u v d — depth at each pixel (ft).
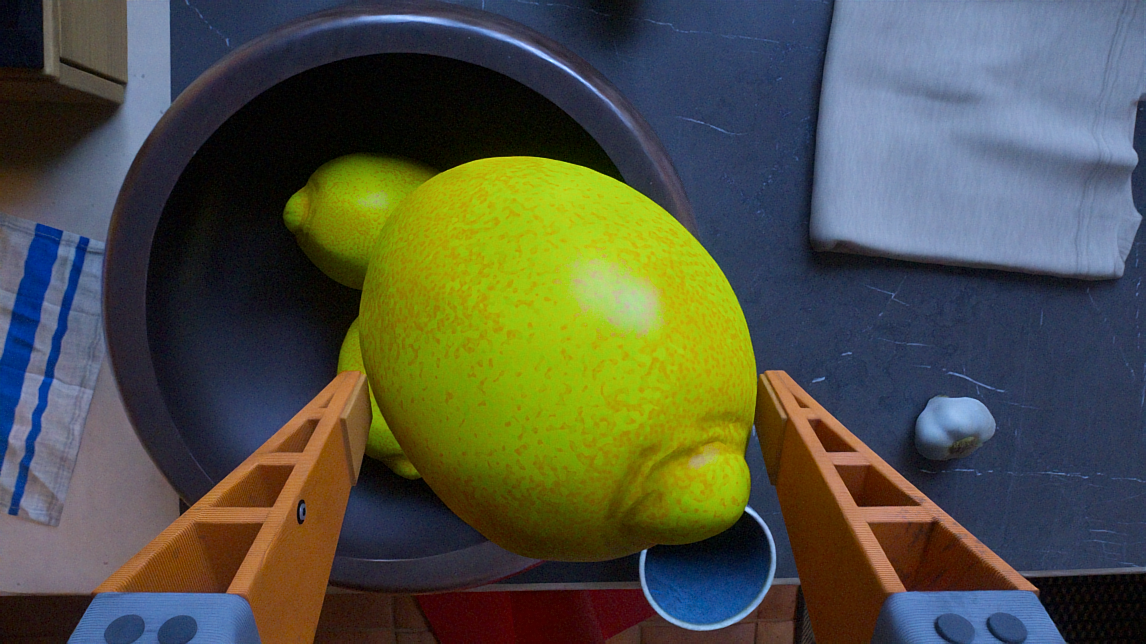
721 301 0.491
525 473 0.452
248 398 1.491
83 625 0.317
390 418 0.523
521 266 0.467
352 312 1.564
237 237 1.466
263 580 0.350
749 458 1.760
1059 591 5.242
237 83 1.146
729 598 1.549
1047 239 1.746
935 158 1.689
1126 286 1.814
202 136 1.149
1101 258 1.753
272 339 1.520
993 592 0.334
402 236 0.521
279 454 0.433
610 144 1.219
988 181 1.710
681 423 0.454
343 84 1.419
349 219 1.293
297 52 1.151
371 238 1.303
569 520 0.463
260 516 0.383
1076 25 1.691
